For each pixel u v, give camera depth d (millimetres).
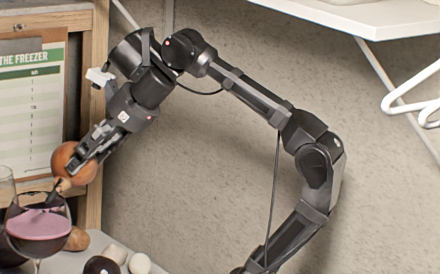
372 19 1688
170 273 2636
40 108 2585
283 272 2341
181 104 2522
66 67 2597
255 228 2389
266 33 2284
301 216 1992
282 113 1959
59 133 2631
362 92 2111
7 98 2530
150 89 2018
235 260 2452
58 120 2620
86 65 2664
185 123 2520
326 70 2172
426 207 2032
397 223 2089
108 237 2599
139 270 2401
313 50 2192
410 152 2043
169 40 1982
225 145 2427
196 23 2445
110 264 2300
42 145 2613
